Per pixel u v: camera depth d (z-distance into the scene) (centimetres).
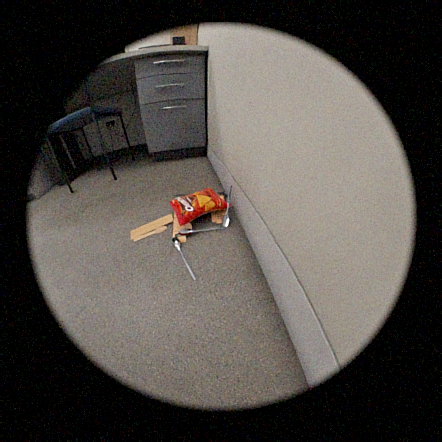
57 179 60.9
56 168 53.9
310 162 11.0
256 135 20.3
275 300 20.6
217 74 32.1
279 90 11.3
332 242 9.7
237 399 7.9
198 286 23.1
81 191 53.8
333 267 9.5
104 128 86.4
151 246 29.7
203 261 27.5
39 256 19.3
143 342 13.7
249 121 21.3
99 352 9.9
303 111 9.5
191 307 19.8
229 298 21.4
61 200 46.9
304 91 8.2
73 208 40.7
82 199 46.7
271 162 18.1
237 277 24.8
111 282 21.0
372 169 5.2
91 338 11.2
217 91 36.8
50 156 45.7
